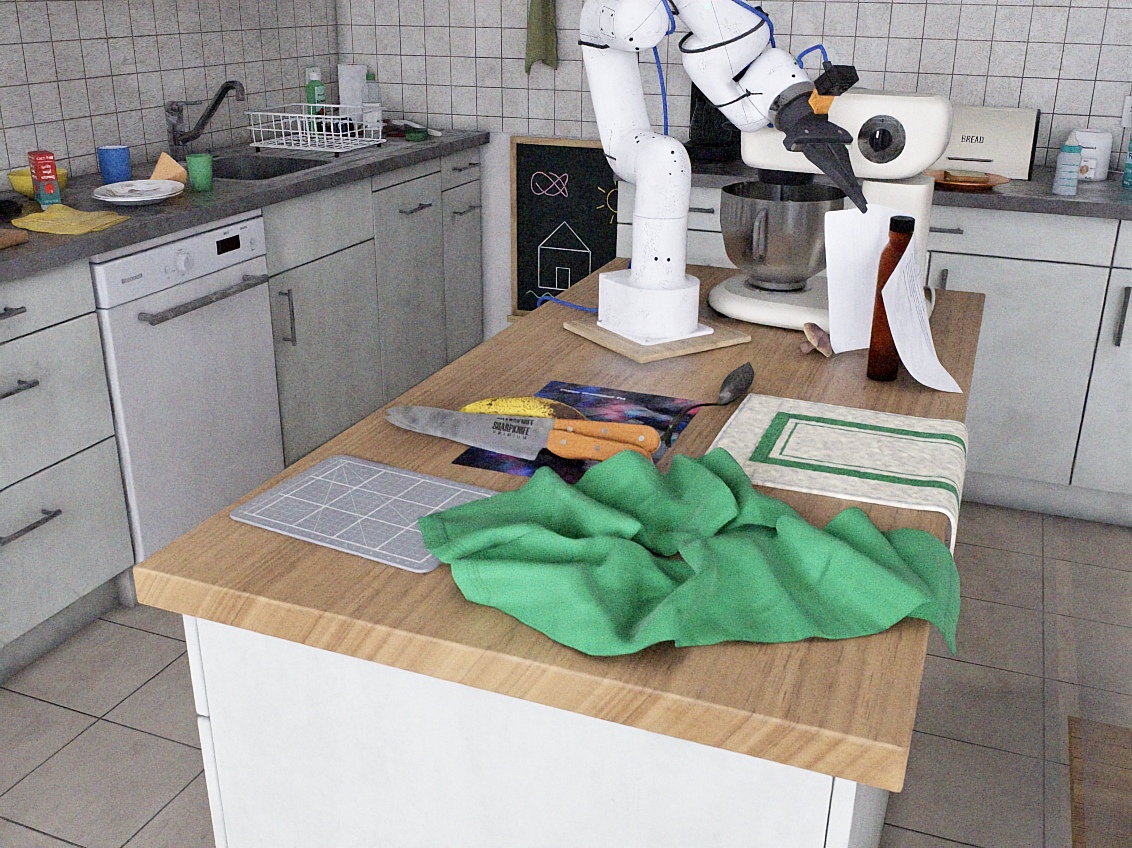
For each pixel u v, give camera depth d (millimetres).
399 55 3992
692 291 1607
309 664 985
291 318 3005
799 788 835
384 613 930
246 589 965
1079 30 3171
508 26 3804
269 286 2951
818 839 844
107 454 2480
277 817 1074
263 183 2902
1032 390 3013
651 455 1245
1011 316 2968
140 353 2515
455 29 3879
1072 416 2997
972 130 3112
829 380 1488
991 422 3084
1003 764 2147
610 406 1389
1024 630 2598
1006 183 2894
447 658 895
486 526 1059
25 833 1950
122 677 2396
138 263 2462
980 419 3093
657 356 1555
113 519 2528
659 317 1599
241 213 2782
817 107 1527
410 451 1252
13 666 2394
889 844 1944
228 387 2832
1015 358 3001
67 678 2390
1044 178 3102
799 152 1660
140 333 2506
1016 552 2958
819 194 1821
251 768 1064
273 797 1066
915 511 1118
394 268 3553
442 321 3920
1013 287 2941
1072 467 3062
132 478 2551
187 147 3401
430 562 1005
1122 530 3082
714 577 935
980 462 3135
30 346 2233
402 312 3643
